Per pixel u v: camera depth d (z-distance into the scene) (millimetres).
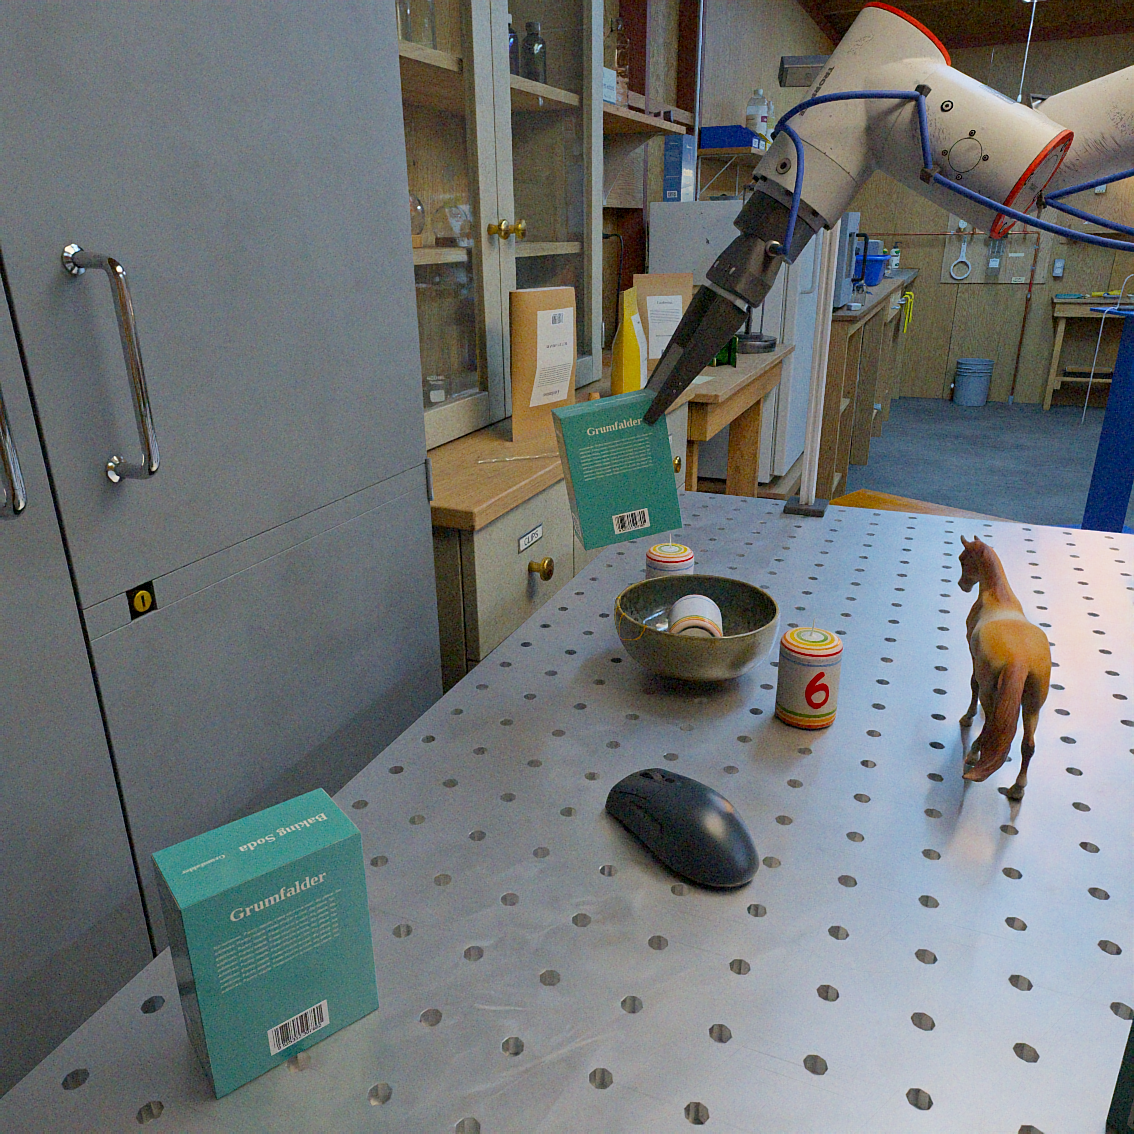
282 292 769
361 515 915
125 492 649
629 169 2714
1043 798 688
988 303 6216
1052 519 3873
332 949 477
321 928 469
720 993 517
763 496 2826
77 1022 674
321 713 897
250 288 734
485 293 1405
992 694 688
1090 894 599
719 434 2846
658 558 973
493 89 1351
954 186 634
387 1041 489
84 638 639
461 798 693
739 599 929
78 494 614
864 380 4631
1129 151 670
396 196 900
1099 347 6047
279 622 821
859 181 697
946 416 5931
